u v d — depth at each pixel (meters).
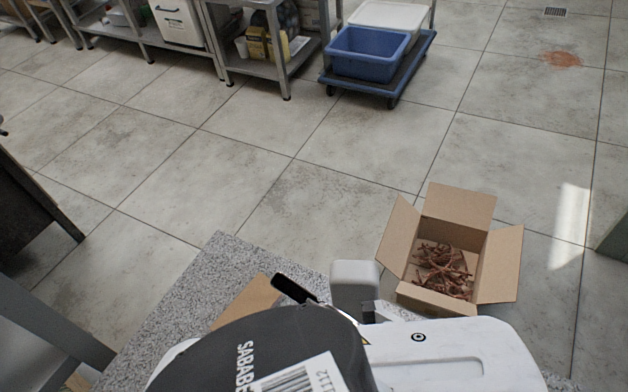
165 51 2.959
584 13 2.646
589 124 1.939
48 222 1.663
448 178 1.807
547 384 0.427
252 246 0.592
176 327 0.519
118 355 0.502
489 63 2.382
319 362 0.087
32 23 3.229
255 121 2.256
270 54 2.331
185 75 2.689
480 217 1.408
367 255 1.582
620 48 2.334
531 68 2.300
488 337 0.205
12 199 1.505
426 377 0.185
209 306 0.534
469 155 1.890
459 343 0.203
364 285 0.364
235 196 1.880
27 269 1.725
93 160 2.183
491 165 1.831
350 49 2.311
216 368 0.098
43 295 1.625
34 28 3.543
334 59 2.122
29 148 2.325
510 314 1.362
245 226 1.751
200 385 0.093
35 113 2.578
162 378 0.102
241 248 0.592
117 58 2.970
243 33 2.594
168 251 1.705
